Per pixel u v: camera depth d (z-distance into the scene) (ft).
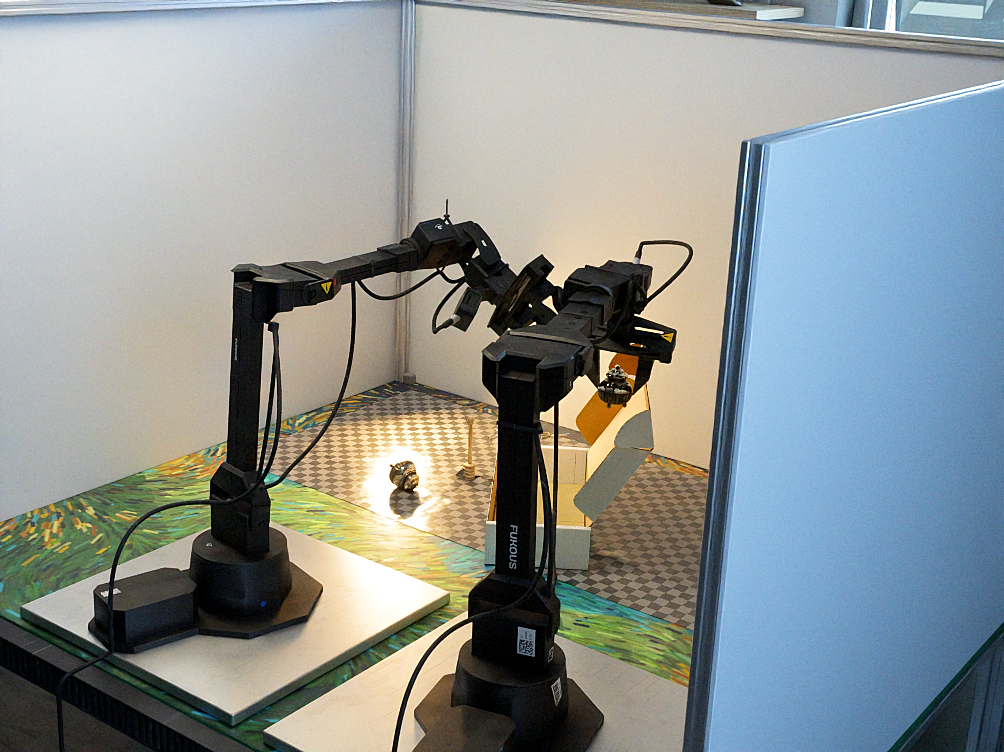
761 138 3.479
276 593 6.035
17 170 6.561
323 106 8.079
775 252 3.546
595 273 5.702
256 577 5.947
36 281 6.782
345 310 8.635
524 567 5.087
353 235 8.537
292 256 8.153
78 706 5.684
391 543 6.887
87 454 7.273
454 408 8.727
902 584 5.043
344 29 8.075
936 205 4.421
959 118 4.405
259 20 7.543
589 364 5.042
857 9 10.005
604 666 5.763
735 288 3.547
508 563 5.107
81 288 7.003
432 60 8.450
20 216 6.629
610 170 7.877
